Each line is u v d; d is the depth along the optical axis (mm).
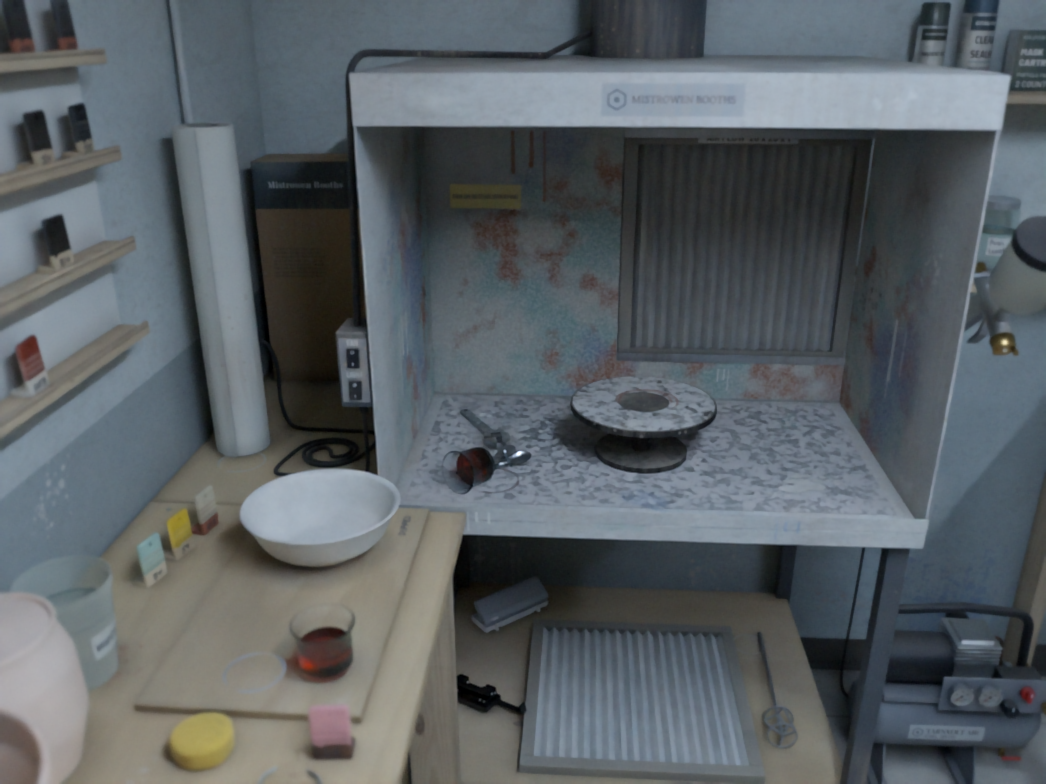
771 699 2054
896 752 2257
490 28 1988
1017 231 1255
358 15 1996
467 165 1890
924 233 1532
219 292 1619
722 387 2035
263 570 1358
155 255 1589
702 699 2037
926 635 2081
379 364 1517
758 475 1704
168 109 1623
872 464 1744
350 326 1484
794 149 1844
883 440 1720
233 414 1708
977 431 2261
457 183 1905
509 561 2503
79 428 1359
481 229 1939
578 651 2206
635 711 2010
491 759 1891
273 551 1311
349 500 1477
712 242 1924
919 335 1546
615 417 1684
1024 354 2178
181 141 1523
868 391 1818
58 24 1189
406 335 1729
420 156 1841
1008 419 2243
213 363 1673
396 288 1637
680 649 2195
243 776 999
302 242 1988
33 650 923
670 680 2102
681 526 1535
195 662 1161
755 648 2223
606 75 1270
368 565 1370
